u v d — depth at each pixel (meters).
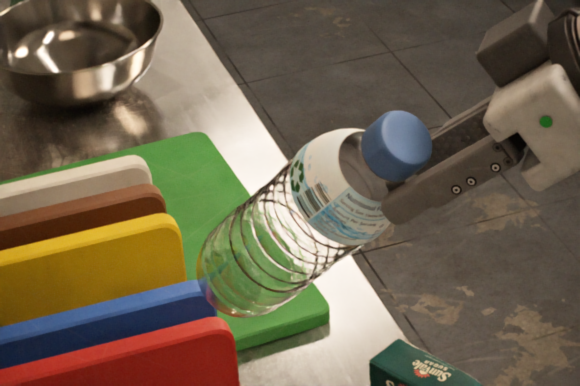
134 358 0.928
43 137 1.785
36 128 1.805
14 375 0.910
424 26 3.908
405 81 3.653
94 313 0.961
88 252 1.037
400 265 2.992
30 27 1.914
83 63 1.921
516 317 2.822
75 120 1.816
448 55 3.759
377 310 1.455
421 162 0.716
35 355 0.956
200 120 1.797
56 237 1.074
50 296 1.045
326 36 3.888
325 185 0.739
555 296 2.871
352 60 3.765
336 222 0.744
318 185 0.741
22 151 1.760
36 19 1.917
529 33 0.667
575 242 3.023
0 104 1.864
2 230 1.055
